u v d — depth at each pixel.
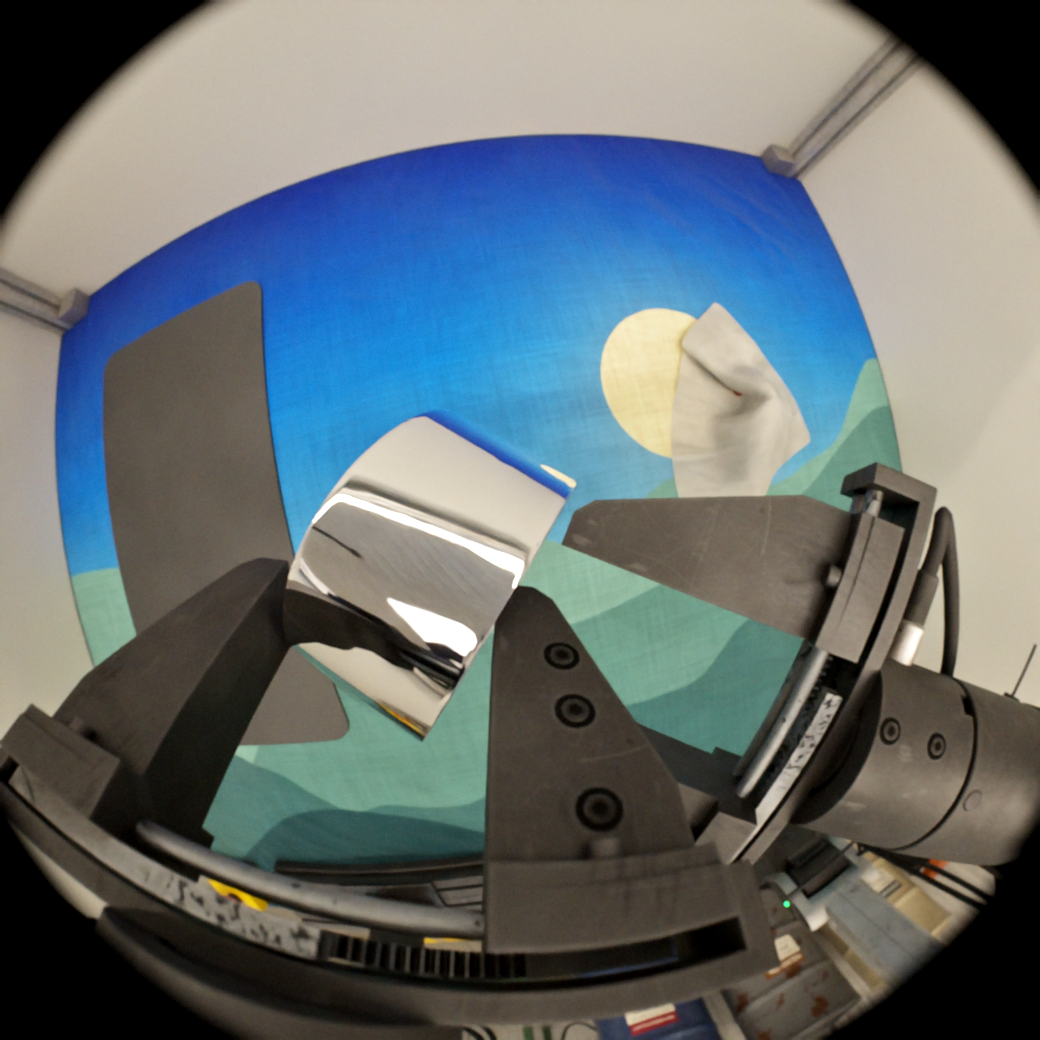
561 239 0.365
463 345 0.358
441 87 0.258
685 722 0.389
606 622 0.377
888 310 0.366
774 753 0.081
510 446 0.117
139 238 0.272
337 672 0.091
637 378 0.376
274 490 0.337
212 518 0.329
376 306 0.348
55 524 0.290
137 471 0.315
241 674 0.074
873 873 0.183
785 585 0.082
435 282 0.353
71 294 0.258
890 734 0.055
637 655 0.381
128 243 0.266
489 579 0.083
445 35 0.190
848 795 0.056
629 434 0.375
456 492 0.091
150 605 0.319
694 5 0.153
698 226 0.382
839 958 0.821
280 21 0.116
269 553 0.337
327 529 0.084
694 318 0.382
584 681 0.077
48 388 0.276
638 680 0.382
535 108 0.313
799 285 0.399
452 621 0.081
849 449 0.408
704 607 0.388
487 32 0.195
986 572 0.289
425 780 0.361
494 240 0.358
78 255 0.221
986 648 0.282
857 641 0.067
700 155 0.383
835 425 0.405
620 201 0.371
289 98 0.207
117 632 0.316
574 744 0.063
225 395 0.328
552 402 0.367
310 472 0.345
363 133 0.294
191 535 0.326
